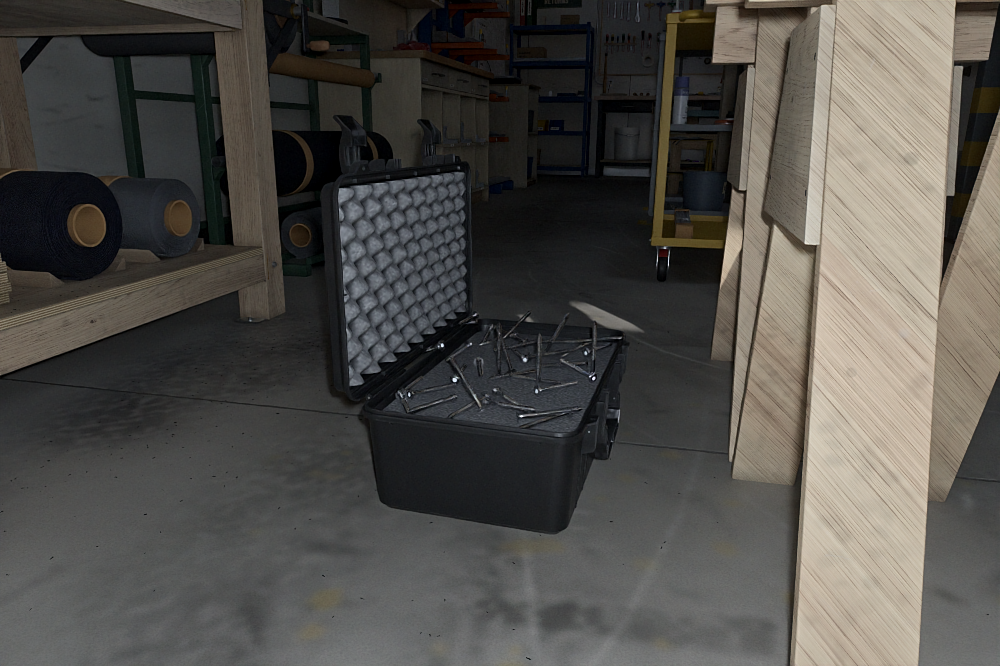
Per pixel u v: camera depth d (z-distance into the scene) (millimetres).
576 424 931
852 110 579
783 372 940
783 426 990
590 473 1077
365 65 3658
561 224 4007
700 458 1130
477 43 5253
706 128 3177
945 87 565
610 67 8326
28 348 1196
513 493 897
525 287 2367
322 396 1378
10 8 1518
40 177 1376
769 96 1141
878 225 569
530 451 871
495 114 6499
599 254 3026
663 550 880
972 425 923
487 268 2691
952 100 1084
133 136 2510
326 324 1891
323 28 3402
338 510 965
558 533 915
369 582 812
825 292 575
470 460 900
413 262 1130
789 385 950
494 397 1023
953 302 835
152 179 1668
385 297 1018
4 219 1348
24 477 1048
